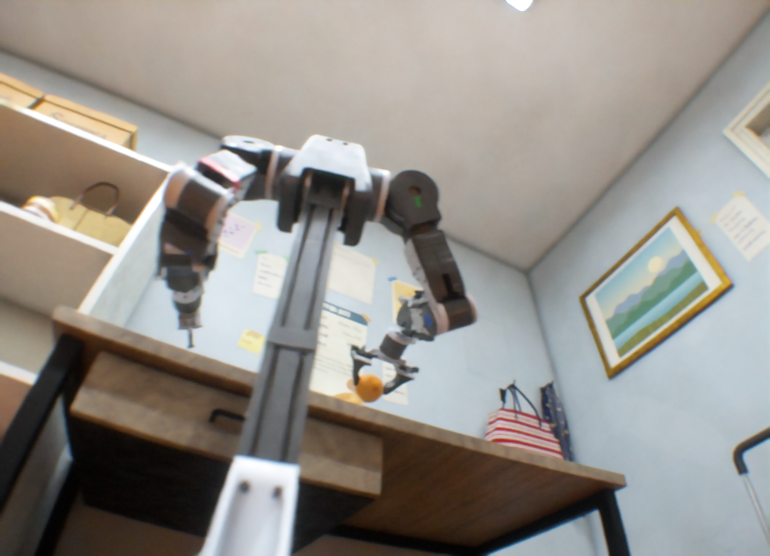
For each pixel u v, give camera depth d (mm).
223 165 645
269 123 2077
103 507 879
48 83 1801
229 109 2031
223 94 1981
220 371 702
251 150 731
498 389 1904
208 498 771
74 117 1270
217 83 1945
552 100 1951
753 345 1311
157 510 851
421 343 1868
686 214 1739
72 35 1775
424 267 768
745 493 1163
